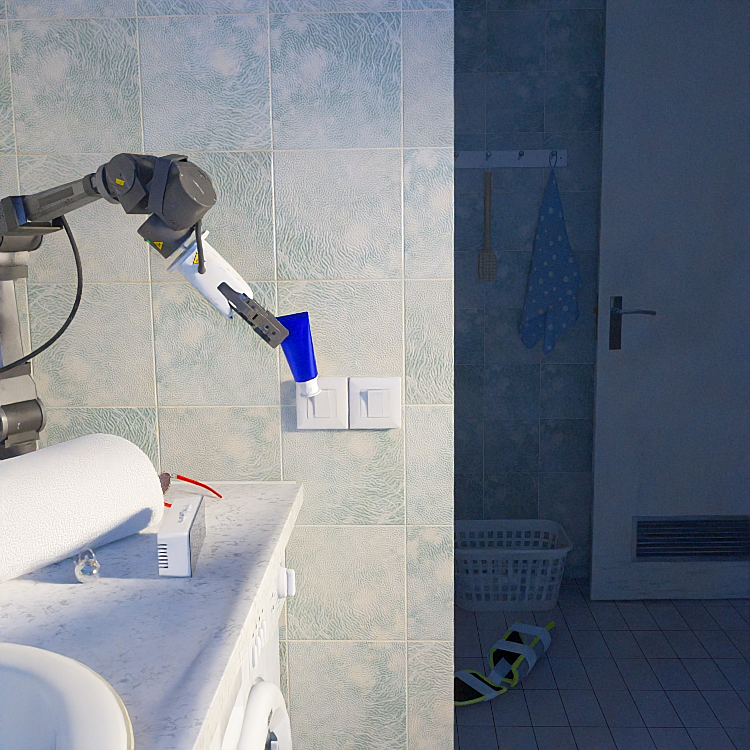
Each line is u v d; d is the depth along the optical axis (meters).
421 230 1.452
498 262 3.282
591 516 3.207
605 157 2.989
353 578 1.548
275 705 1.304
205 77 1.427
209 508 1.386
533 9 3.142
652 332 3.079
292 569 1.442
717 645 2.885
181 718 0.788
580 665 2.765
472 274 3.292
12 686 0.858
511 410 3.365
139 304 1.487
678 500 3.171
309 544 1.541
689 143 2.982
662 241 3.032
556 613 3.141
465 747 2.336
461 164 3.217
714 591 3.223
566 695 2.589
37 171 1.460
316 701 1.585
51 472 1.173
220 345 1.493
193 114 1.437
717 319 3.072
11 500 1.104
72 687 0.821
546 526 3.376
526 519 3.396
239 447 1.519
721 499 3.170
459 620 3.095
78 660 0.897
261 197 1.453
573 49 3.158
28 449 1.401
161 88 1.432
